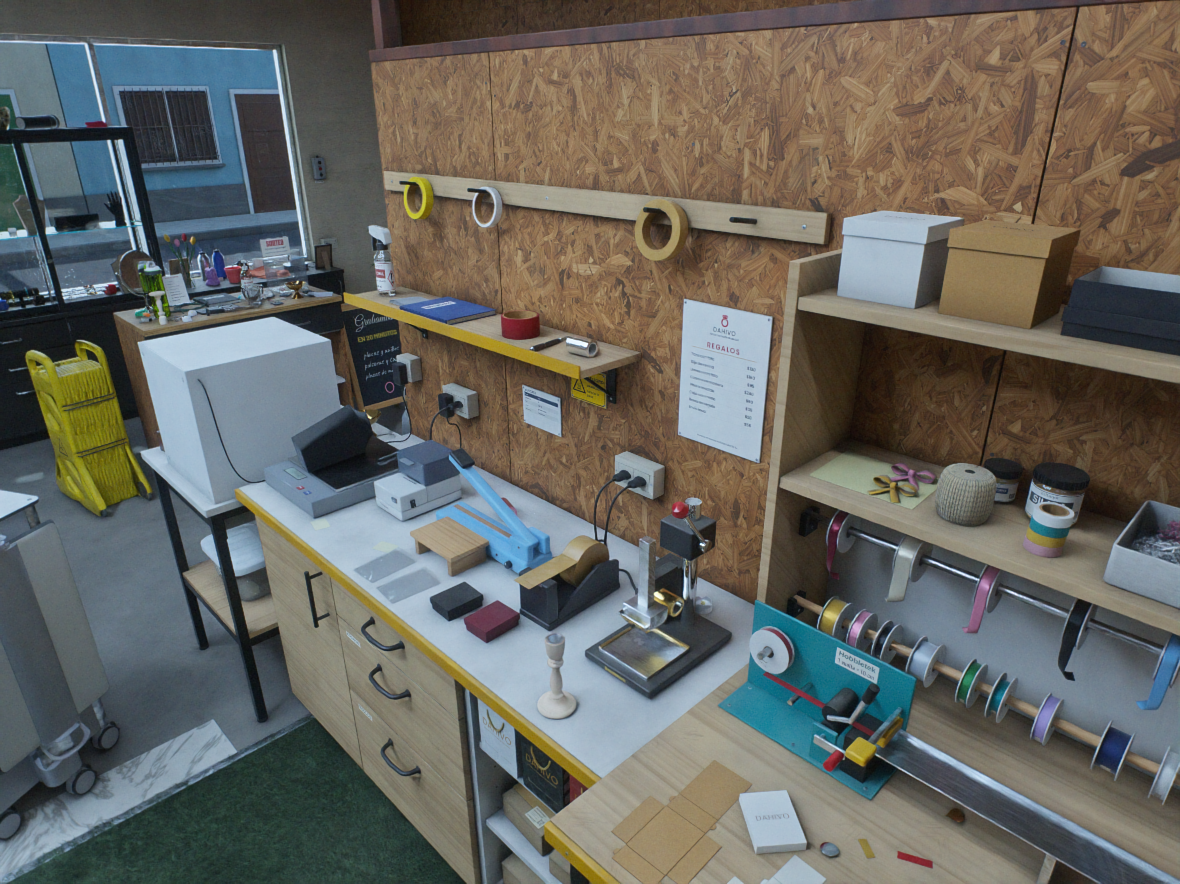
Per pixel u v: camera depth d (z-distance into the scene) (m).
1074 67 0.992
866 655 1.167
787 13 1.241
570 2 4.645
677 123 1.457
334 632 2.049
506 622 1.576
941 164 1.144
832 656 1.214
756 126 1.342
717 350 1.539
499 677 1.462
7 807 2.100
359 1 5.626
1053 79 1.013
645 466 1.744
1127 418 1.065
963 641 1.330
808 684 1.256
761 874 1.027
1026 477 1.186
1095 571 0.983
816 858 1.048
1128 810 1.113
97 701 2.344
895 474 1.243
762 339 1.455
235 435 2.194
